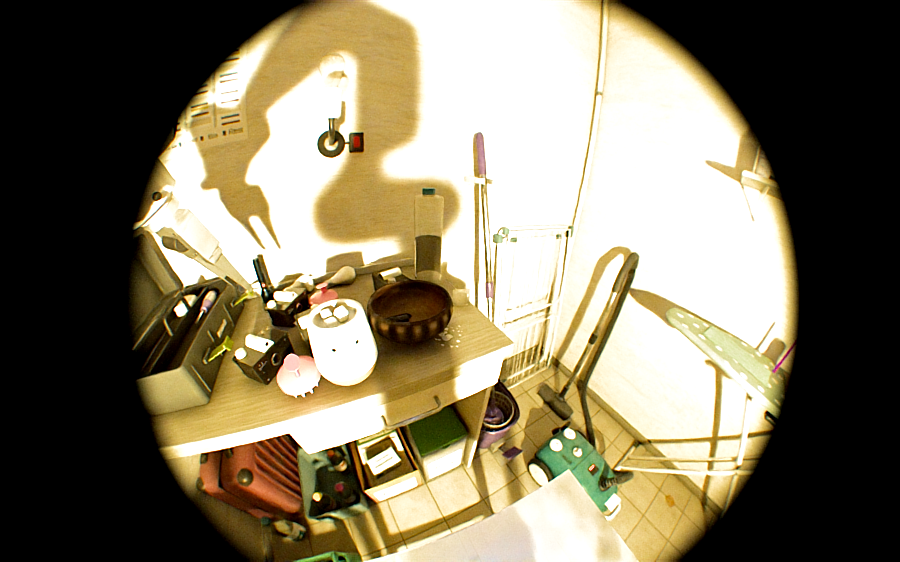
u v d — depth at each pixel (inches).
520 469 39.50
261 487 18.55
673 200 29.69
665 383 36.72
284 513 22.60
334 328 12.51
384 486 29.00
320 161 21.52
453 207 33.48
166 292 15.24
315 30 12.98
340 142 21.04
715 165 21.52
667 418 36.32
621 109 31.49
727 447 24.07
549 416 50.37
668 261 33.32
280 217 22.06
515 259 45.82
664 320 35.91
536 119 31.88
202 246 7.87
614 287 37.72
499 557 8.58
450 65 21.95
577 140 38.22
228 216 18.41
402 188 28.30
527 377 60.28
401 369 17.41
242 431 10.56
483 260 41.68
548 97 30.48
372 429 17.64
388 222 29.71
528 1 19.15
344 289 27.06
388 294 22.43
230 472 16.18
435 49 19.97
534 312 59.28
